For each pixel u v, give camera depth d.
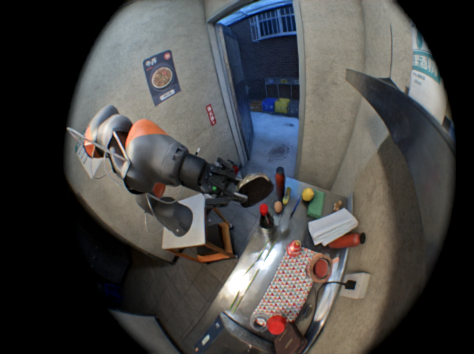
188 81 0.829
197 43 0.709
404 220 0.095
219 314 0.250
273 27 1.929
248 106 2.291
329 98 0.715
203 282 0.880
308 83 0.738
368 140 0.423
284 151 2.166
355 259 0.260
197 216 0.710
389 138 0.224
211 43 0.825
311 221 0.534
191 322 0.462
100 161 0.223
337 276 0.297
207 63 0.923
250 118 2.463
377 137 0.323
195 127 1.079
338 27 0.325
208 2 0.435
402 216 0.107
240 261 0.456
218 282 0.896
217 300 0.317
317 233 0.411
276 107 3.295
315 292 0.298
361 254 0.238
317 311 0.230
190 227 0.651
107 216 0.263
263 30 2.090
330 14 0.284
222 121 1.404
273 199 0.663
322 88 0.700
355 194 0.491
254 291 0.352
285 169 1.871
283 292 0.331
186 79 0.801
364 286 0.124
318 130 0.941
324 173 1.184
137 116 0.498
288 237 0.505
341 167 0.958
